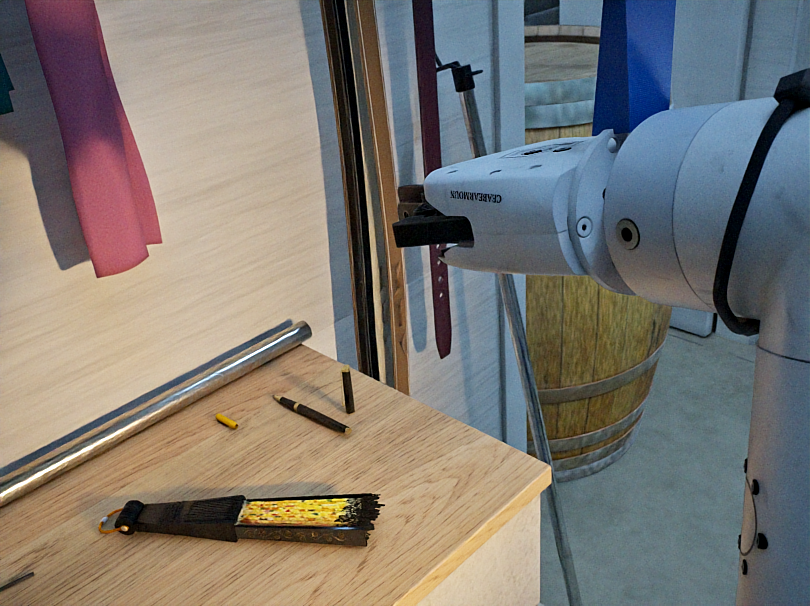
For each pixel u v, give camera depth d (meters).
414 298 1.188
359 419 0.851
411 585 0.649
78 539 0.724
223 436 0.843
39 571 0.694
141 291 0.854
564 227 0.329
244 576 0.671
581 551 1.718
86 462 0.822
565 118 1.485
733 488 1.849
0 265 0.740
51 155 0.746
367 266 0.993
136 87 0.787
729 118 0.274
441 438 0.812
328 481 0.768
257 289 0.968
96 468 0.812
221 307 0.937
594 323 1.646
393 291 0.978
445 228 0.387
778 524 0.247
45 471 0.787
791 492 0.242
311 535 0.687
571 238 0.331
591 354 1.684
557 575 1.665
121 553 0.705
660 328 1.787
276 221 0.960
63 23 0.653
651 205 0.287
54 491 0.785
